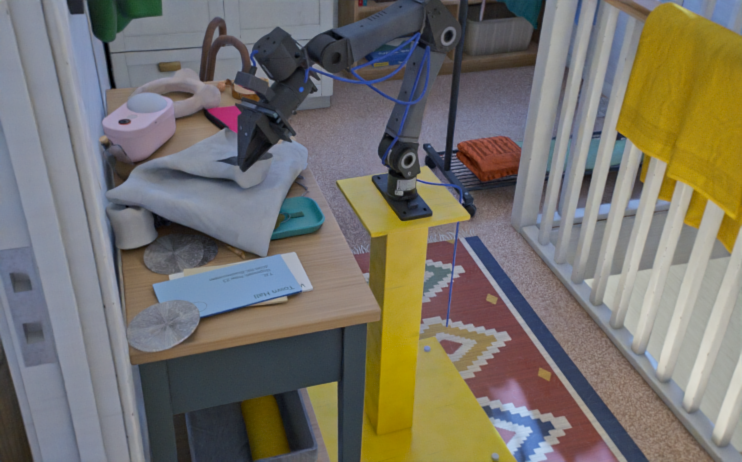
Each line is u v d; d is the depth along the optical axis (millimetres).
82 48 1505
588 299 2584
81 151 878
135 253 1408
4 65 786
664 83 2040
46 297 934
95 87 1818
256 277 1337
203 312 1259
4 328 969
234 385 1322
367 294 1325
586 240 2554
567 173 2904
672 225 2127
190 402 1313
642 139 2144
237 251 1410
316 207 1513
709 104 1898
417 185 1818
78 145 874
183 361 1264
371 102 3882
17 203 877
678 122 2042
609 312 2533
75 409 1032
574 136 2827
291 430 1835
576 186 2576
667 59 2018
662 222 3107
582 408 2219
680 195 2080
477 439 2097
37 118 834
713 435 2103
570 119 2572
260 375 1327
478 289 2649
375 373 2014
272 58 1390
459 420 2149
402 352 1964
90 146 957
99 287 971
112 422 1079
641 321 2320
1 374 1498
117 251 1650
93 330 992
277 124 1413
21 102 808
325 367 1361
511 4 2821
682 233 3170
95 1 2182
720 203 1920
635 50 2220
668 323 3787
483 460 2041
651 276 2243
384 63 4062
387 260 1791
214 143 1537
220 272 1347
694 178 1983
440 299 2599
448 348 2403
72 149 873
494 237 2920
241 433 1825
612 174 3333
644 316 2302
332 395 2212
